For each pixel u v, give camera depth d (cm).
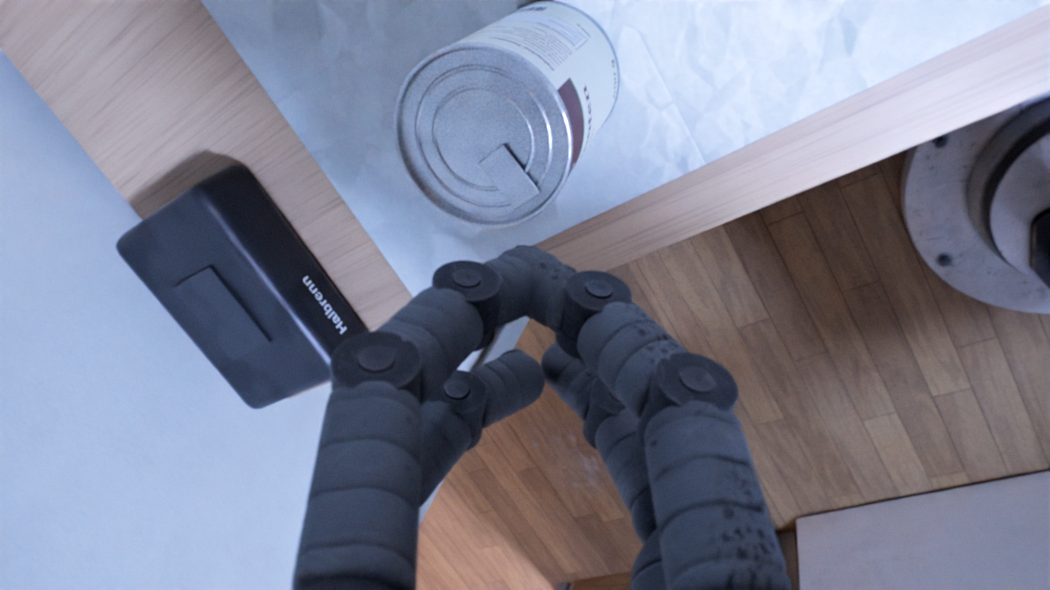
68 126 47.4
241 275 42.8
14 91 48.0
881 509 150.9
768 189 36.0
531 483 182.2
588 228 40.0
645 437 13.9
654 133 36.1
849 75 32.2
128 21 41.9
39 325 44.2
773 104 33.8
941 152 111.0
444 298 15.2
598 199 38.8
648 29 33.7
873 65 31.7
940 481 146.6
